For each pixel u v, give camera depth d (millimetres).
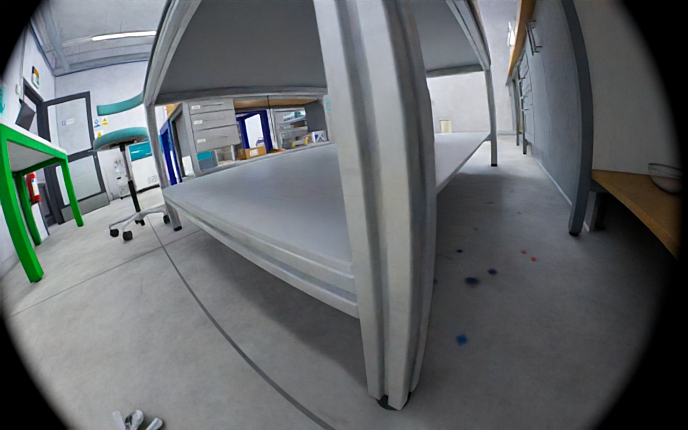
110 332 335
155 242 906
